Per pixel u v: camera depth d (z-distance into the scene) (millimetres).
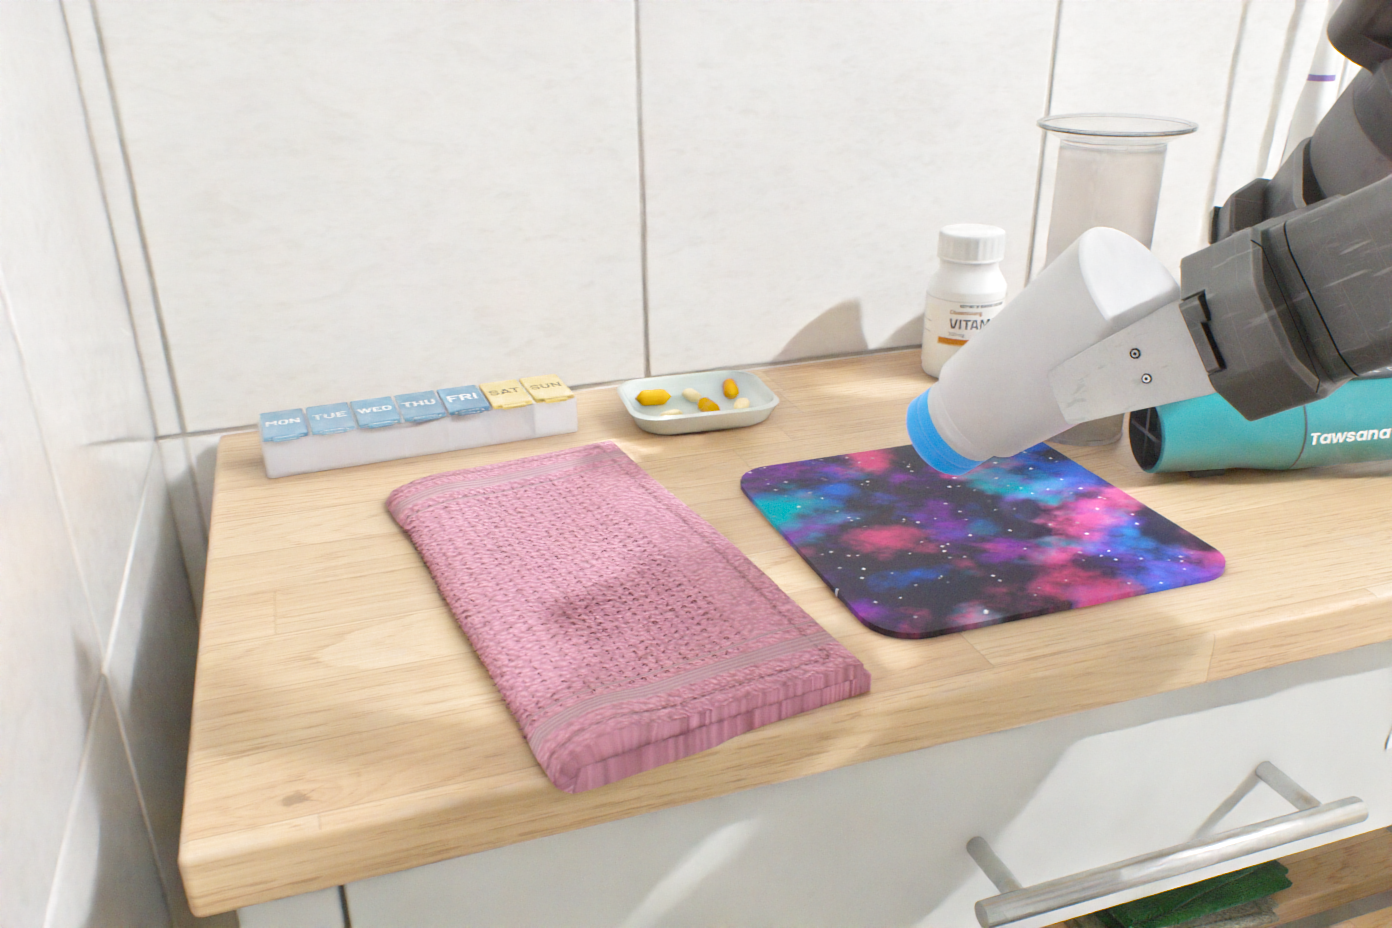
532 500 593
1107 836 543
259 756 422
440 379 747
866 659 476
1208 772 548
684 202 752
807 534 571
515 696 442
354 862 396
